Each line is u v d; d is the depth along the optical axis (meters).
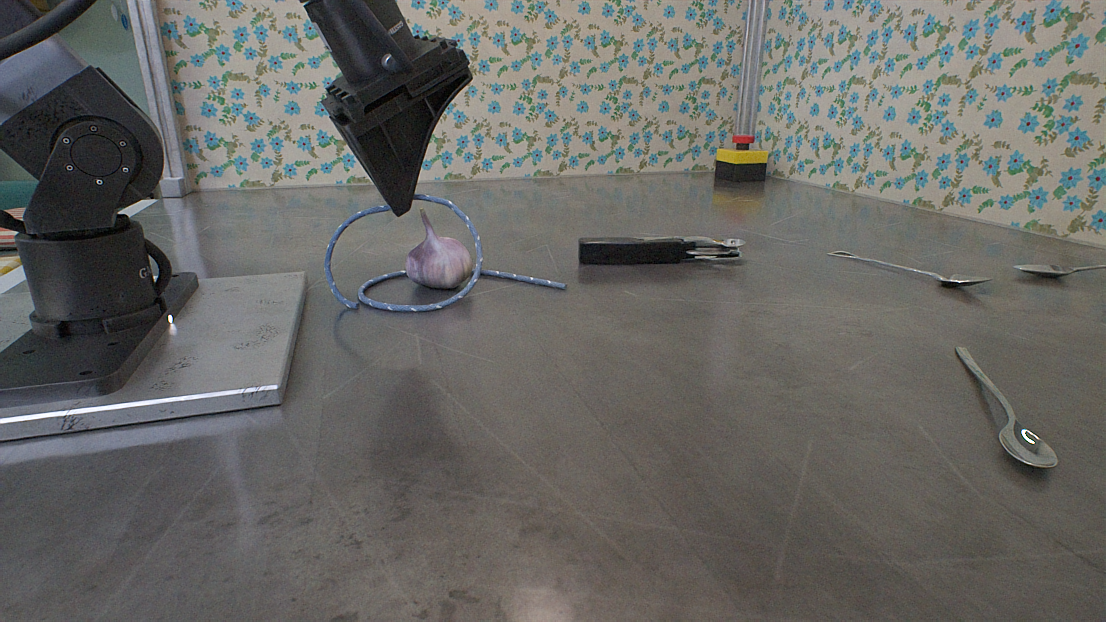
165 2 0.910
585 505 0.256
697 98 1.213
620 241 0.599
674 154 1.236
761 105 1.216
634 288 0.532
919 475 0.277
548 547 0.232
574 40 1.106
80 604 0.206
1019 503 0.259
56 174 0.331
